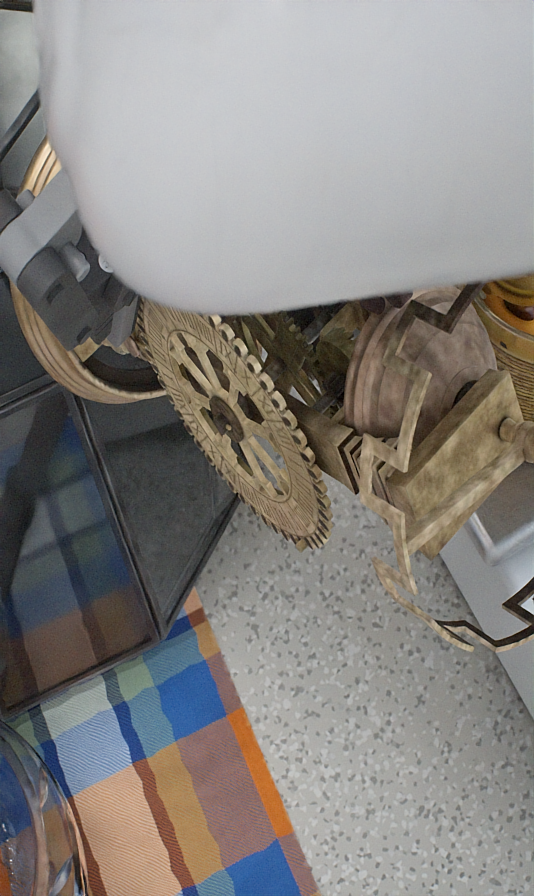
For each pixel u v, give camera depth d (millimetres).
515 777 664
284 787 666
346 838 654
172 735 678
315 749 674
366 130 154
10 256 341
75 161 167
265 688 688
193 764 672
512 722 676
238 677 691
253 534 725
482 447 371
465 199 164
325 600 708
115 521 593
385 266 171
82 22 157
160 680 691
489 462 362
